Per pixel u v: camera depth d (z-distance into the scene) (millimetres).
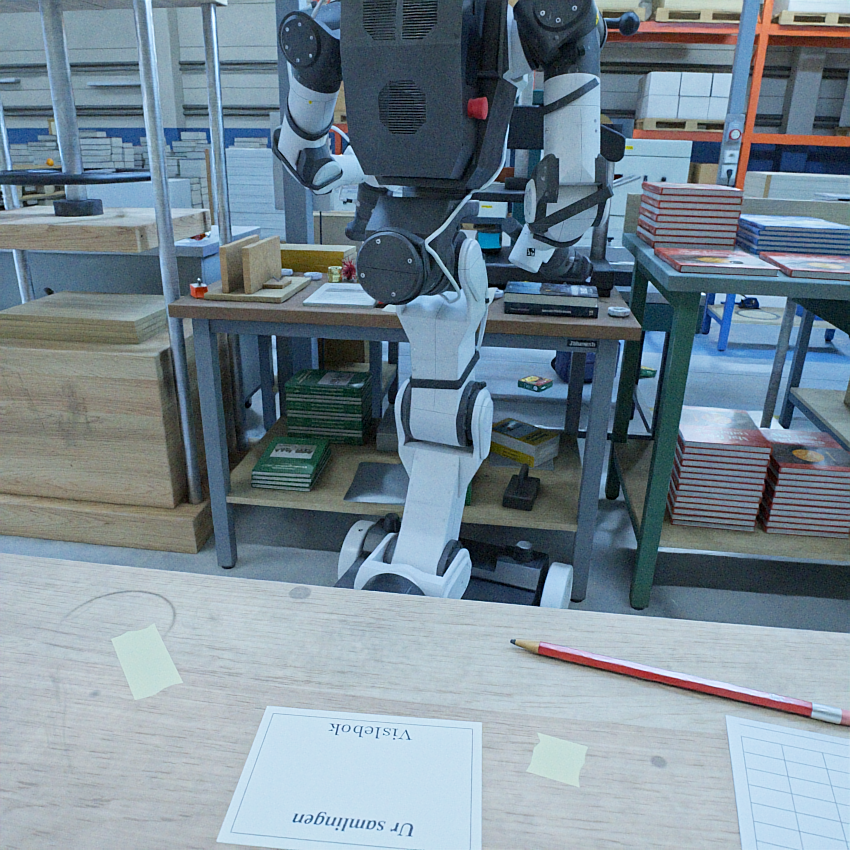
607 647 389
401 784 302
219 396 1846
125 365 1945
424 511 1519
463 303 1382
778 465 1780
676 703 350
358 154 1153
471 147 1124
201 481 2278
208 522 2162
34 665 366
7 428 2077
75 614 406
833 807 293
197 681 359
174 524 2063
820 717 337
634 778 308
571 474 2100
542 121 1845
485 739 327
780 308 4512
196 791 297
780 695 345
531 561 1712
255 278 1753
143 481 2081
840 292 1473
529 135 1862
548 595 1656
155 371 1940
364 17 1127
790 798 297
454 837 279
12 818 282
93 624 399
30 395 2023
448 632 399
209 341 1765
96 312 2069
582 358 2277
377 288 1142
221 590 432
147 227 1871
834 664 377
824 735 330
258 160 7136
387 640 392
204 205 8343
